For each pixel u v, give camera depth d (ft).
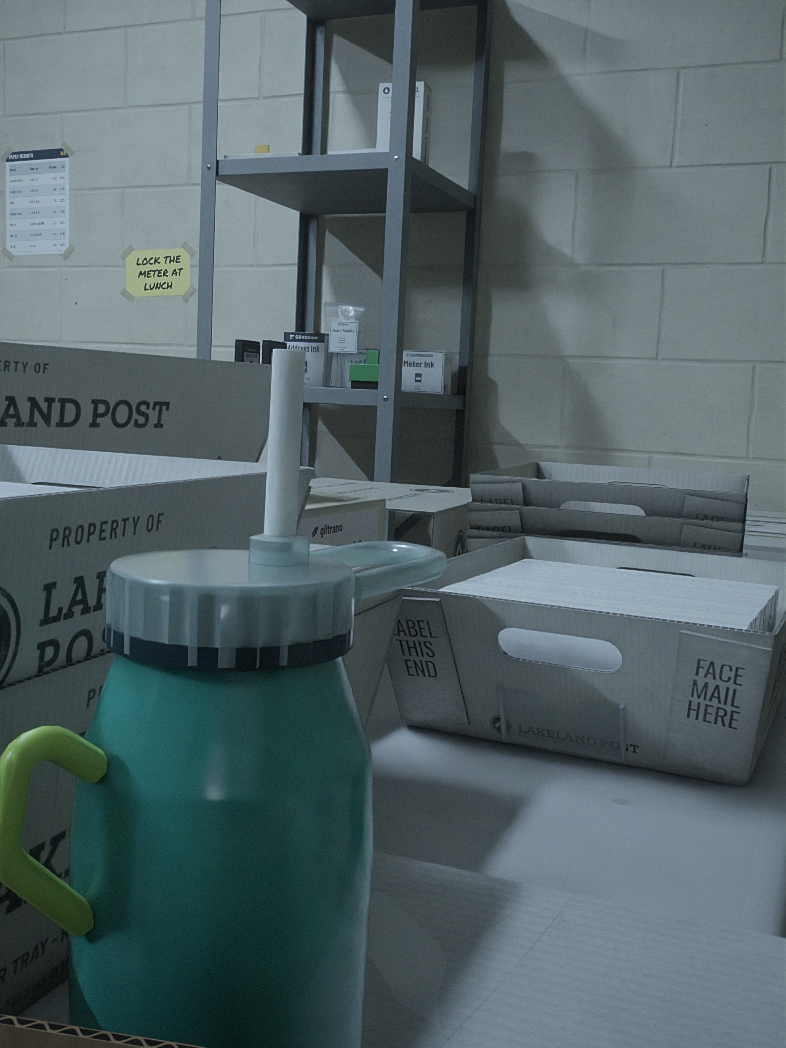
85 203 9.406
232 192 8.834
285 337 8.067
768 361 7.346
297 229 8.635
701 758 2.455
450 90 8.045
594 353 7.800
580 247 7.773
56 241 9.557
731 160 7.326
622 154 7.602
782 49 7.142
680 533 3.634
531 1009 1.357
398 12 6.510
